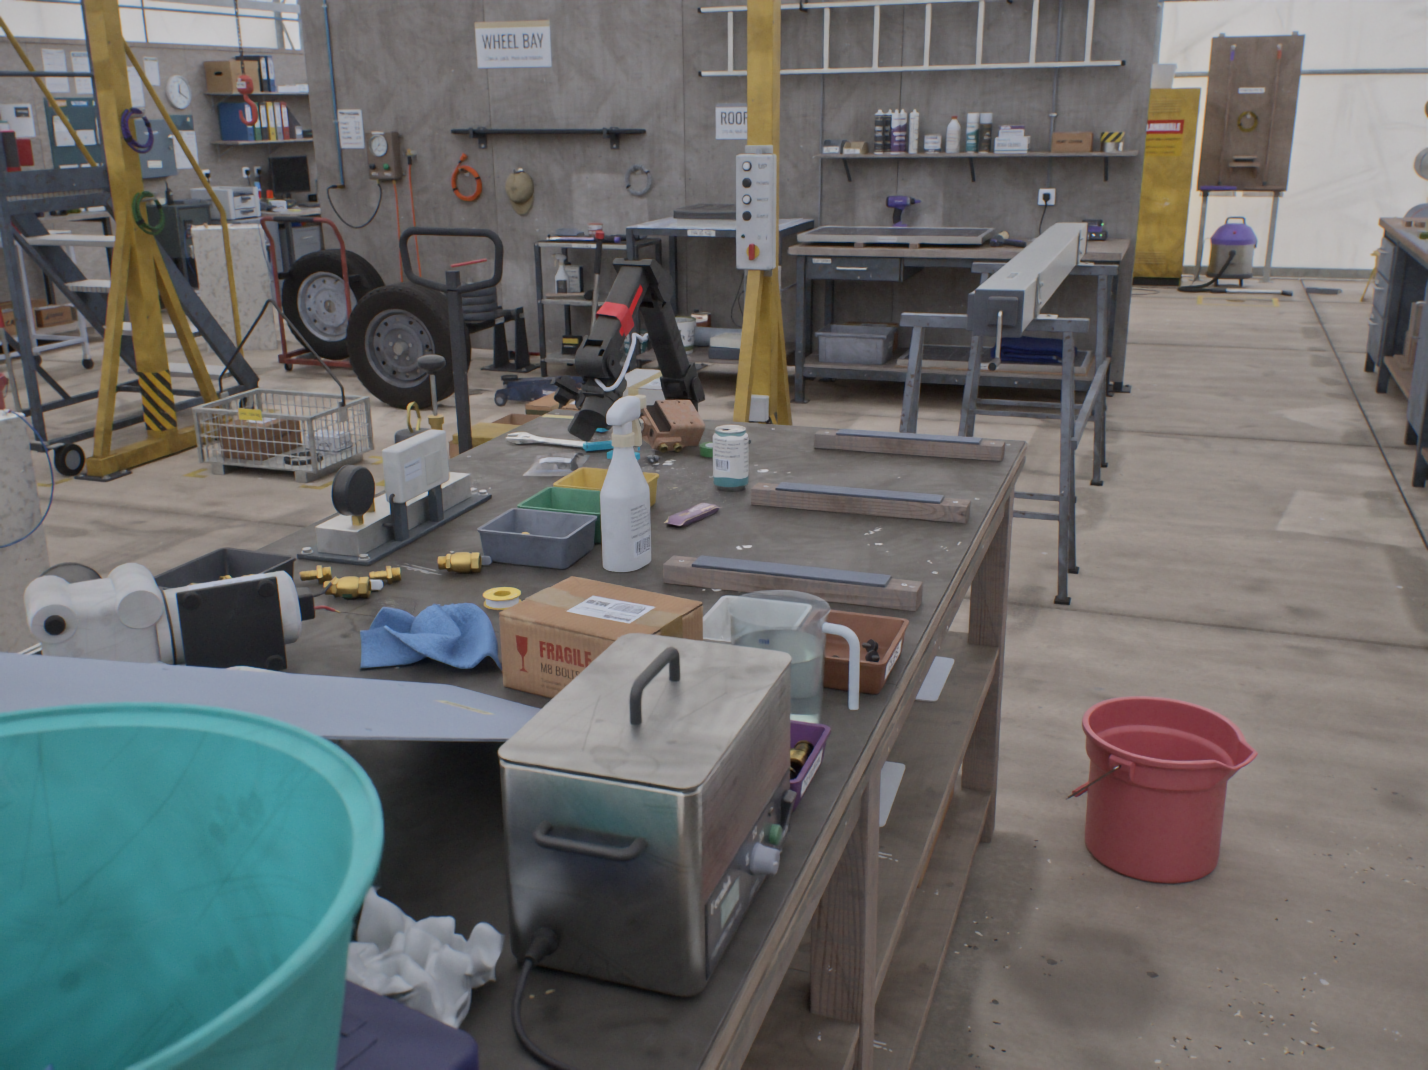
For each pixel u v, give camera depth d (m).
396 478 2.122
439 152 8.531
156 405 6.316
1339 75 11.463
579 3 7.939
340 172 8.793
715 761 1.030
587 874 1.047
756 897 1.197
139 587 1.564
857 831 1.616
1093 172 7.251
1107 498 5.560
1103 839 2.886
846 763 1.435
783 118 7.727
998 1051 2.349
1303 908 2.751
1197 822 2.793
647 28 7.844
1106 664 3.934
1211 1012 2.443
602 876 1.043
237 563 2.009
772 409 5.301
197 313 6.833
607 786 1.016
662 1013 1.049
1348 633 4.142
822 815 1.332
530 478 2.554
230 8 12.034
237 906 0.776
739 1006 1.066
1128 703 3.015
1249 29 11.589
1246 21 11.581
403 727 1.170
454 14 8.225
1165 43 11.839
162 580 1.901
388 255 8.879
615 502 1.995
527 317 8.664
